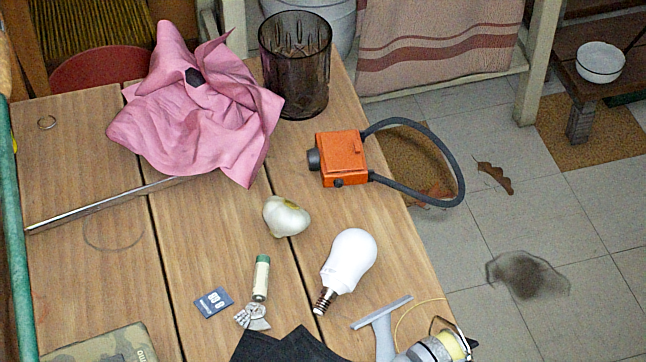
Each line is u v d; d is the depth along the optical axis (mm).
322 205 1077
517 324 1952
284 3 1957
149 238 1048
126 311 989
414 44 1908
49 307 992
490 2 1892
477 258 2054
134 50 2114
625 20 2277
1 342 966
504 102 2348
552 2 2032
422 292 1005
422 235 2093
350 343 966
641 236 2093
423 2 1836
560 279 2021
